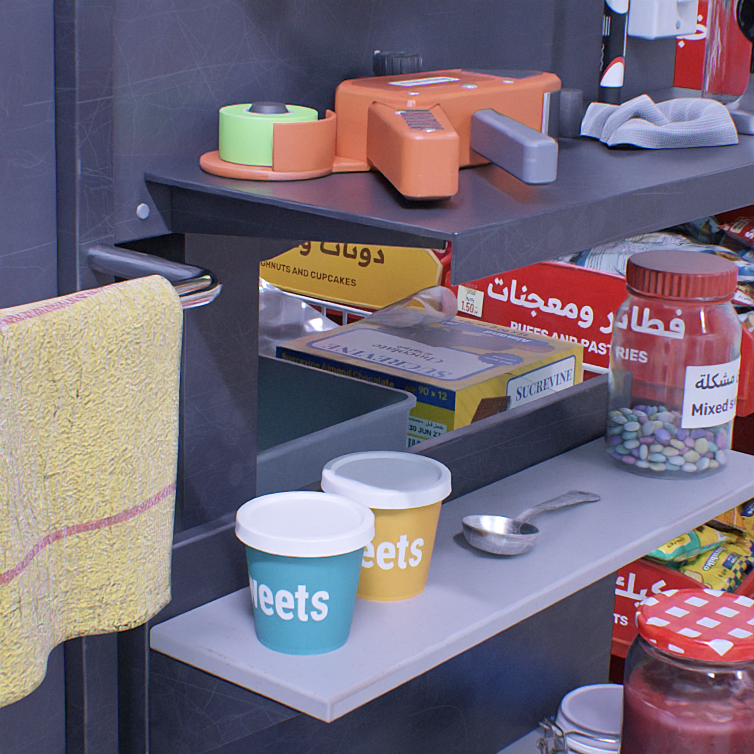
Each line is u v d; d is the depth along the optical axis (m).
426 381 1.285
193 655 0.960
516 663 1.296
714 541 2.426
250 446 1.050
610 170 0.970
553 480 1.226
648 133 1.035
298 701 0.917
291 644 0.950
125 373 0.786
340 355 1.342
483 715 1.275
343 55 1.021
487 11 1.119
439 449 1.164
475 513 1.161
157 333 0.797
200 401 1.009
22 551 0.756
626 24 1.157
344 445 1.191
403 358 1.340
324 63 1.010
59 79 0.861
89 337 0.768
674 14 1.249
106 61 0.866
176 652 0.969
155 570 0.824
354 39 1.026
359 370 1.317
